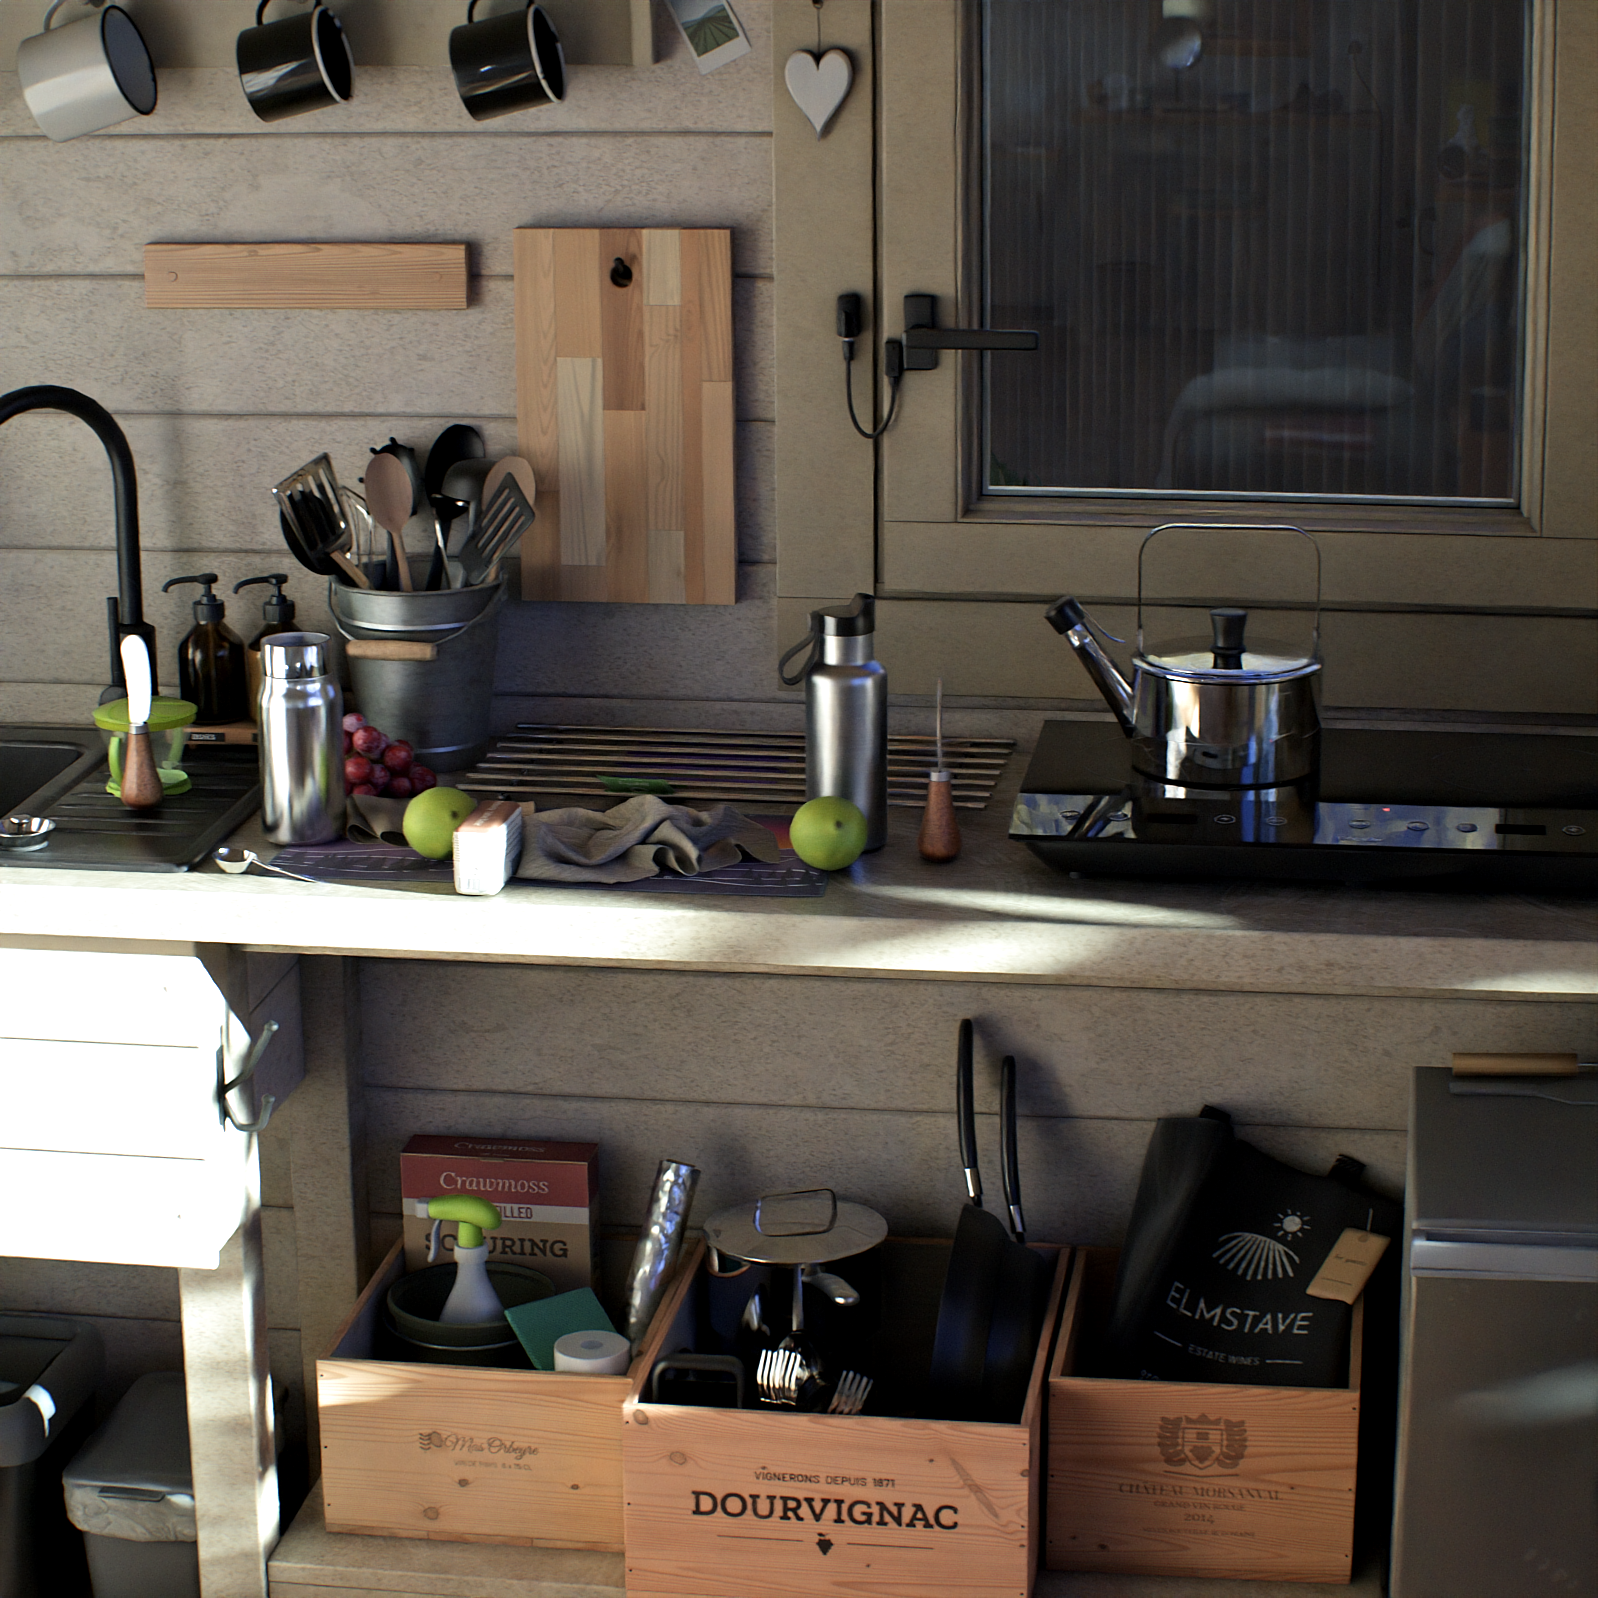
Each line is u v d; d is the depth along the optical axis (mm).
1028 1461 3435
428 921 3274
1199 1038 3801
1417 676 3653
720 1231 3774
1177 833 3255
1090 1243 3876
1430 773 3400
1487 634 3631
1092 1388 3527
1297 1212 3772
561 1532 3633
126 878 3346
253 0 3664
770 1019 3866
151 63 3693
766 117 3630
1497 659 3636
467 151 3685
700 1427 3477
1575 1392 3222
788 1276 3706
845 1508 3476
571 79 3650
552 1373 3593
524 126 3669
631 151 3660
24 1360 3825
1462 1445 3254
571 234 3662
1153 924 3185
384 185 3707
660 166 3659
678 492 3711
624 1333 3803
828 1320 3724
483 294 3719
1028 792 3350
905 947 3212
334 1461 3652
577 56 3630
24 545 3863
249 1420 3562
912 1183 3889
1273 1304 3726
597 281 3670
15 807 3819
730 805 3564
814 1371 3501
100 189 3752
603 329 3681
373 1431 3637
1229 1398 3509
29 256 3781
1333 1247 3736
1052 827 3275
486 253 3708
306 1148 3900
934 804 3356
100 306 3783
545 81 3549
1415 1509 3278
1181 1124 3757
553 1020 3904
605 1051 3904
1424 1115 3518
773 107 3609
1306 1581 3545
